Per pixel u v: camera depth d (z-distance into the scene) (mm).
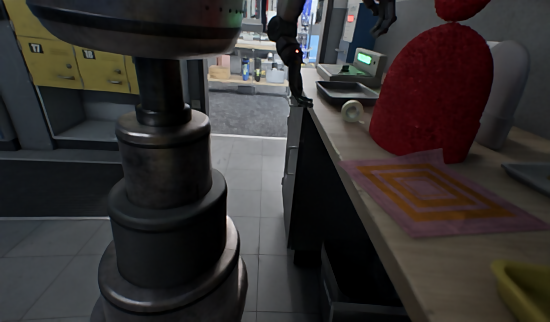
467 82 494
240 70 6595
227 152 2580
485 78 497
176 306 722
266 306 1248
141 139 617
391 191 440
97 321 911
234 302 930
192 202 726
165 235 677
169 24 468
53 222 1653
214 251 798
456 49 496
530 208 434
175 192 686
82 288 1296
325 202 1302
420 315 273
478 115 520
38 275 1353
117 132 649
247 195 1974
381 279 1167
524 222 399
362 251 1208
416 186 460
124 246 709
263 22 11746
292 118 1469
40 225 1630
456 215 399
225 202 806
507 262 289
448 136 523
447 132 520
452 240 354
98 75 2149
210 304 787
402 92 541
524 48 601
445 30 524
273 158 2533
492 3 897
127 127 635
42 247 1494
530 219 407
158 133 621
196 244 730
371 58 1206
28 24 2013
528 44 774
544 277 286
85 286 1305
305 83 1175
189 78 2618
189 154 666
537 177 516
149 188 671
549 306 283
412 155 544
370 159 539
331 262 1215
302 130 1149
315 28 8460
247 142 2821
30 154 2322
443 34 519
